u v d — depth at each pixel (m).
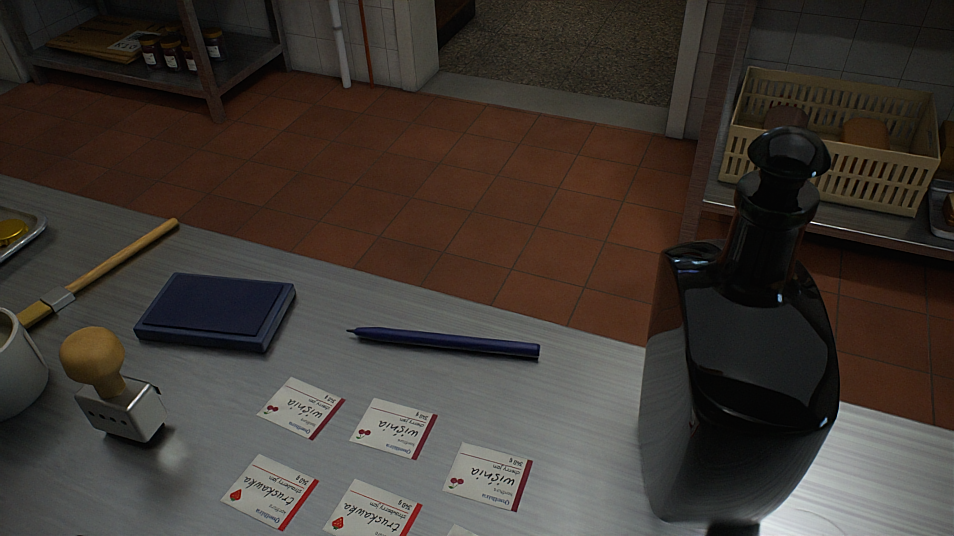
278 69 2.839
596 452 0.438
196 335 0.509
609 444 0.442
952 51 1.902
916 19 1.888
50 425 0.467
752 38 2.080
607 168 2.243
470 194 2.161
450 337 0.501
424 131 2.447
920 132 1.844
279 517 0.412
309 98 2.650
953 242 1.651
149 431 0.445
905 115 2.049
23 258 0.597
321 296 0.551
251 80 2.774
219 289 0.541
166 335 0.513
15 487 0.433
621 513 0.408
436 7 2.807
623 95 2.593
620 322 1.742
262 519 0.411
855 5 1.923
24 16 2.759
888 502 0.408
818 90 1.938
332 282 0.562
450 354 0.502
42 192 0.669
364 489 0.424
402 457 0.440
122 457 0.446
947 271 1.842
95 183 2.269
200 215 2.124
